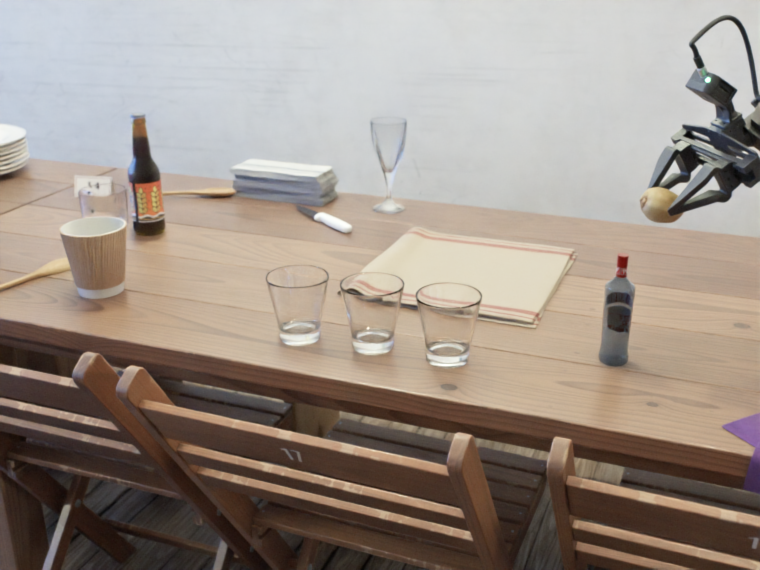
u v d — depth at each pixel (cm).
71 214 187.6
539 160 288.3
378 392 119.6
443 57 287.7
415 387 119.1
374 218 184.8
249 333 134.4
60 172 218.1
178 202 195.2
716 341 131.7
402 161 305.3
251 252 166.5
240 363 126.1
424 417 132.4
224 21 310.6
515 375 122.1
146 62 327.5
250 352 128.6
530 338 132.7
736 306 143.4
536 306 141.7
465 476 97.3
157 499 224.4
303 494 122.0
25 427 138.7
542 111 282.5
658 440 107.6
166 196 199.4
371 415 135.7
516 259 161.1
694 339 132.3
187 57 320.7
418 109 296.8
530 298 144.4
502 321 137.8
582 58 272.6
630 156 277.7
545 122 283.4
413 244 167.2
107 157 348.6
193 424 110.9
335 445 103.4
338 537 140.3
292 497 122.4
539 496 155.4
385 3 288.3
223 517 153.3
